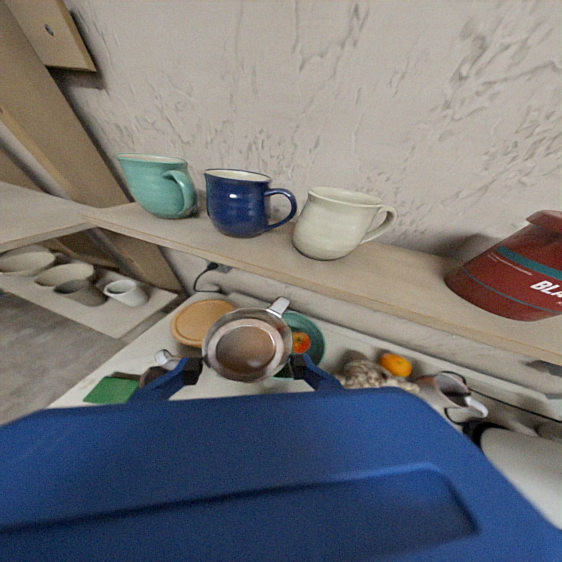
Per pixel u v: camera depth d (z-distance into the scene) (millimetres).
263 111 234
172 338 494
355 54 175
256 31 185
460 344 477
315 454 62
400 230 294
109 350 1172
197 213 310
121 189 455
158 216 266
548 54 144
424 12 147
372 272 224
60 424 67
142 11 201
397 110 194
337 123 219
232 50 201
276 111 229
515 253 160
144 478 53
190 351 471
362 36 166
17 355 1084
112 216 260
